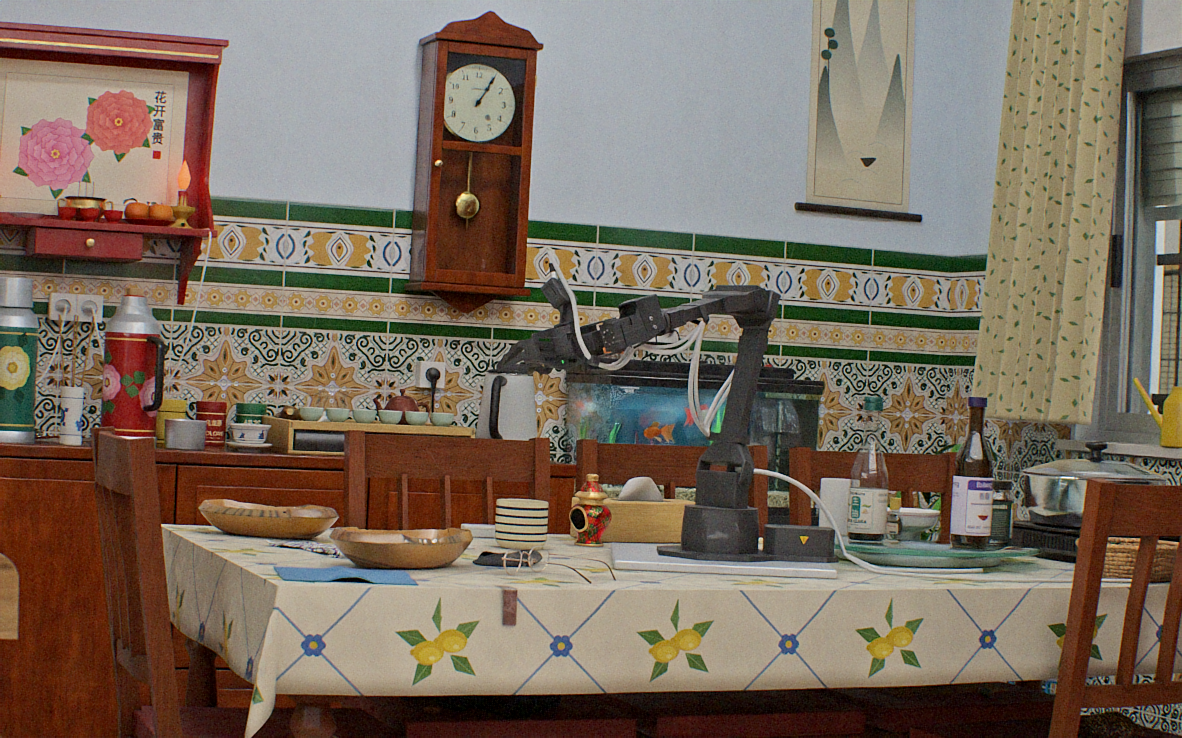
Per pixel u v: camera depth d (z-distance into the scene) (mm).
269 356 5011
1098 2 4939
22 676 4356
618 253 5370
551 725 3387
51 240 4593
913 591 3030
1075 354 4913
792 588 2977
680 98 5444
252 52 4988
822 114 5608
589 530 3555
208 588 3052
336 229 5072
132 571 2943
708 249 5472
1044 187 5092
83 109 4801
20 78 4737
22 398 4413
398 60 5136
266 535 3361
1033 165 5142
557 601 2806
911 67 5720
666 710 3537
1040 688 4110
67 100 4784
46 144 4767
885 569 3307
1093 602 3060
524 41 5104
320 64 5057
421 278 5049
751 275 5523
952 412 5732
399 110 5140
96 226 4619
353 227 5089
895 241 5710
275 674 2638
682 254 5442
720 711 3551
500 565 3090
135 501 2835
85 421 4832
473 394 5220
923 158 5743
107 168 4827
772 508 5180
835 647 2970
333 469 4931
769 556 3260
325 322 5065
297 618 2658
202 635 3071
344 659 2681
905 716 3657
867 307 5666
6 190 4731
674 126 5438
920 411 5740
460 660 2743
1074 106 4984
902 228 5718
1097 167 4858
